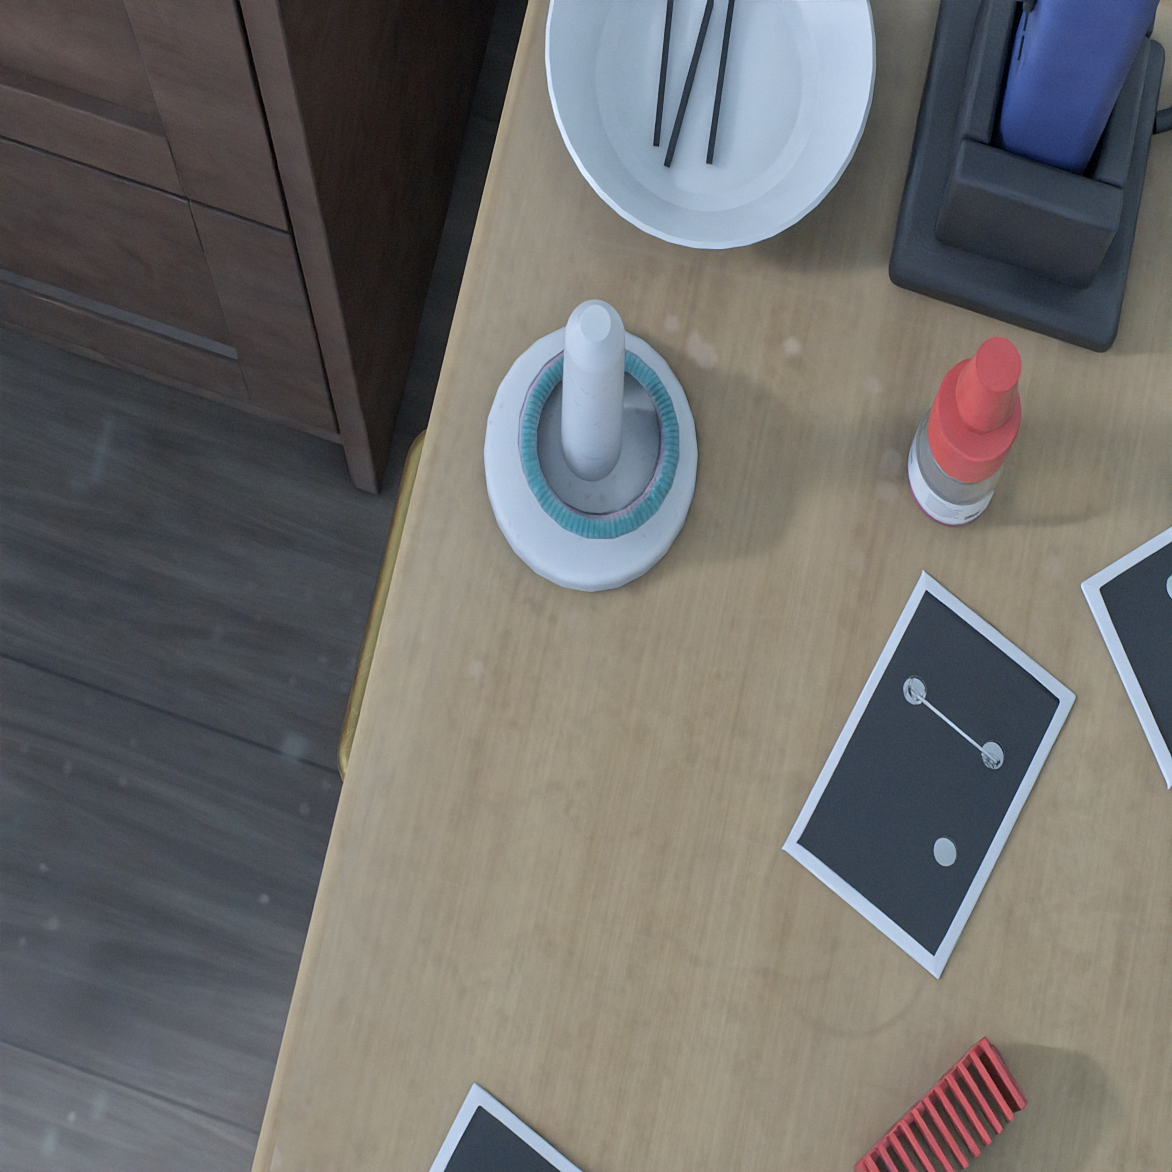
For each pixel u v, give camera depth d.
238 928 1.416
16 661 1.450
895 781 0.660
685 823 0.659
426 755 0.663
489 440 0.675
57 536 1.467
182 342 1.345
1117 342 0.689
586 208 0.698
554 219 0.697
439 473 0.681
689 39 0.704
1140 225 0.697
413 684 0.668
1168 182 0.700
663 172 0.695
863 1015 0.648
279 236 1.153
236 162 1.091
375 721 0.665
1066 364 0.688
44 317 1.378
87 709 1.444
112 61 1.060
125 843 1.427
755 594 0.673
